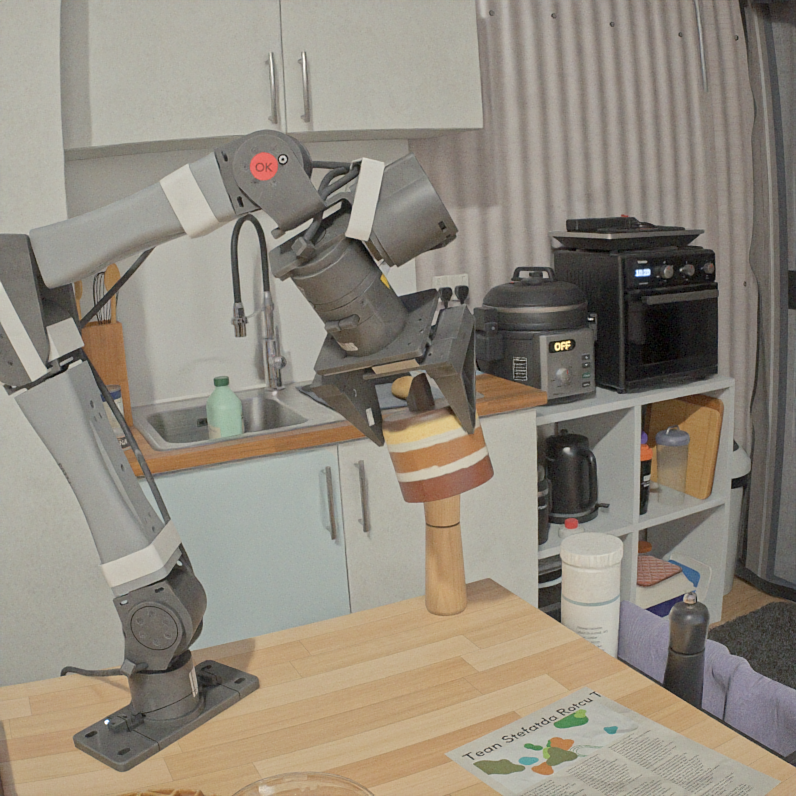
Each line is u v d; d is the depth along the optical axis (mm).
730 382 2548
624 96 2696
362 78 1970
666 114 2768
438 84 2053
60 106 1536
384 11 1961
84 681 863
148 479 787
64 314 734
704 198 2891
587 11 2573
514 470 2115
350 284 682
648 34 2680
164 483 1756
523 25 2496
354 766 715
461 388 730
